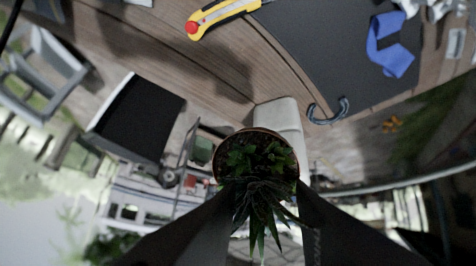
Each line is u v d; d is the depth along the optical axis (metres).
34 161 3.530
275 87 0.304
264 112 0.328
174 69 0.284
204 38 0.215
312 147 2.077
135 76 0.741
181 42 0.222
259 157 0.101
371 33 0.136
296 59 0.227
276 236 0.071
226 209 0.070
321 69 0.233
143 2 0.141
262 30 0.191
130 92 0.713
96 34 0.180
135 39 0.209
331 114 0.350
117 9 0.146
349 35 0.157
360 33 0.146
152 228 3.721
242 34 0.203
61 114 2.084
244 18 0.190
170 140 2.536
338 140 1.761
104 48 0.216
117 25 0.174
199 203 5.217
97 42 0.198
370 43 0.151
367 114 0.313
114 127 0.614
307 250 0.052
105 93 1.364
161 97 0.971
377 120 1.201
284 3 0.144
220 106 0.394
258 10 0.161
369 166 2.666
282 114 0.293
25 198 2.372
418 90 0.179
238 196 0.107
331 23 0.151
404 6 0.070
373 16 0.114
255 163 0.117
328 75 0.240
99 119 0.530
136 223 3.454
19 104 0.328
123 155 0.863
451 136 0.640
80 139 3.008
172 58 0.256
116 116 0.627
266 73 0.272
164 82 0.322
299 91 0.301
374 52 0.160
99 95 1.402
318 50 0.199
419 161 1.696
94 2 0.121
